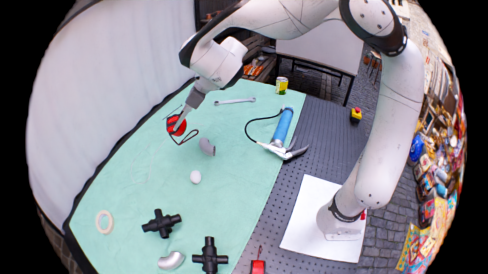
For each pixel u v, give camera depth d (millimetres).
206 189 688
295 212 608
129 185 672
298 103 1110
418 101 177
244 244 538
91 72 543
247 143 863
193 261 419
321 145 859
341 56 1764
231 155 812
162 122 975
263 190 690
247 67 2418
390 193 245
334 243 505
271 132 918
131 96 878
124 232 512
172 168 753
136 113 959
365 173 289
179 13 930
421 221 1028
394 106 221
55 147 394
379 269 904
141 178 705
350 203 409
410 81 170
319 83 3208
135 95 907
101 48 528
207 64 407
